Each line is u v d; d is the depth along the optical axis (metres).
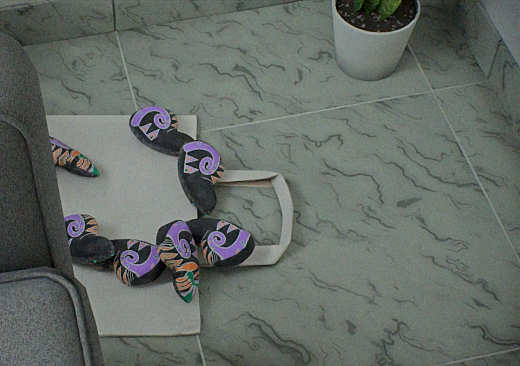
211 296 1.361
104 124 1.540
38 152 0.838
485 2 1.562
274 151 1.512
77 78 1.611
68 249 0.985
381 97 1.574
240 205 1.452
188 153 1.442
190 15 1.681
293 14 1.691
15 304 0.862
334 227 1.426
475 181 1.471
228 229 1.370
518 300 1.348
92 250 1.334
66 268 0.984
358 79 1.598
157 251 1.329
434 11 1.689
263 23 1.679
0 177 0.822
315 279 1.374
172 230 1.335
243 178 1.462
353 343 1.314
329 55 1.631
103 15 1.640
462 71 1.604
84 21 1.642
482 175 1.477
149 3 1.642
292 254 1.400
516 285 1.362
